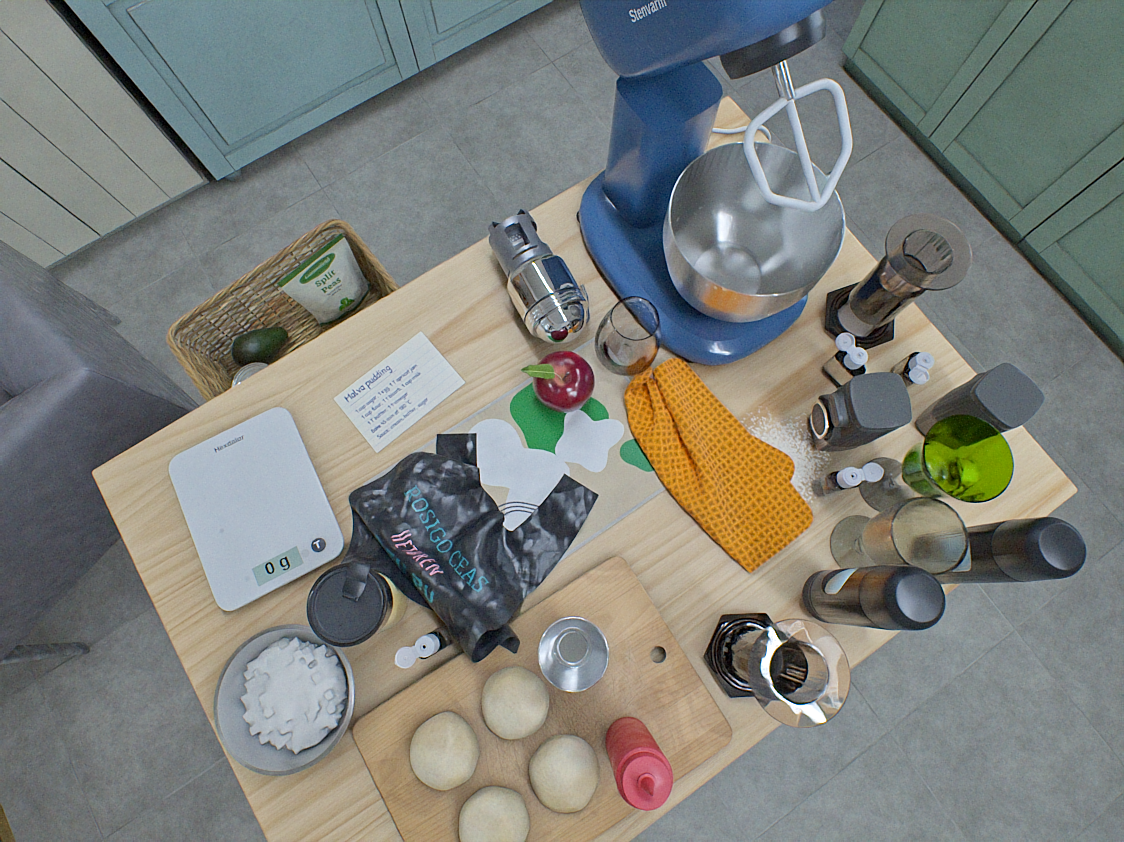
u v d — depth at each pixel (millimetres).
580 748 711
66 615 1661
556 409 812
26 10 1312
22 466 1074
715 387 872
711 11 513
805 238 812
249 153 1888
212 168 1856
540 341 892
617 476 839
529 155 2024
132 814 1536
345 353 889
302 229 1959
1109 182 1540
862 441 769
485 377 878
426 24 1872
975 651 1623
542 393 802
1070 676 1605
